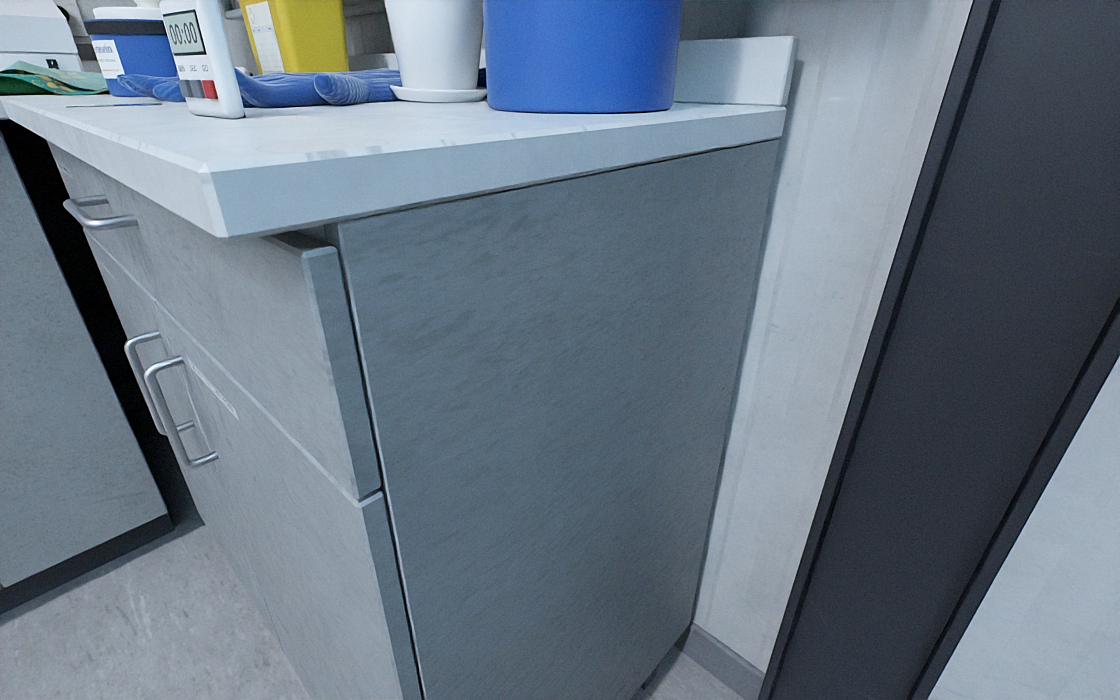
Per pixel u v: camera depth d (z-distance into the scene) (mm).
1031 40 366
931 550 528
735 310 601
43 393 905
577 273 370
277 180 209
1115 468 463
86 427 964
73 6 1240
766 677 703
